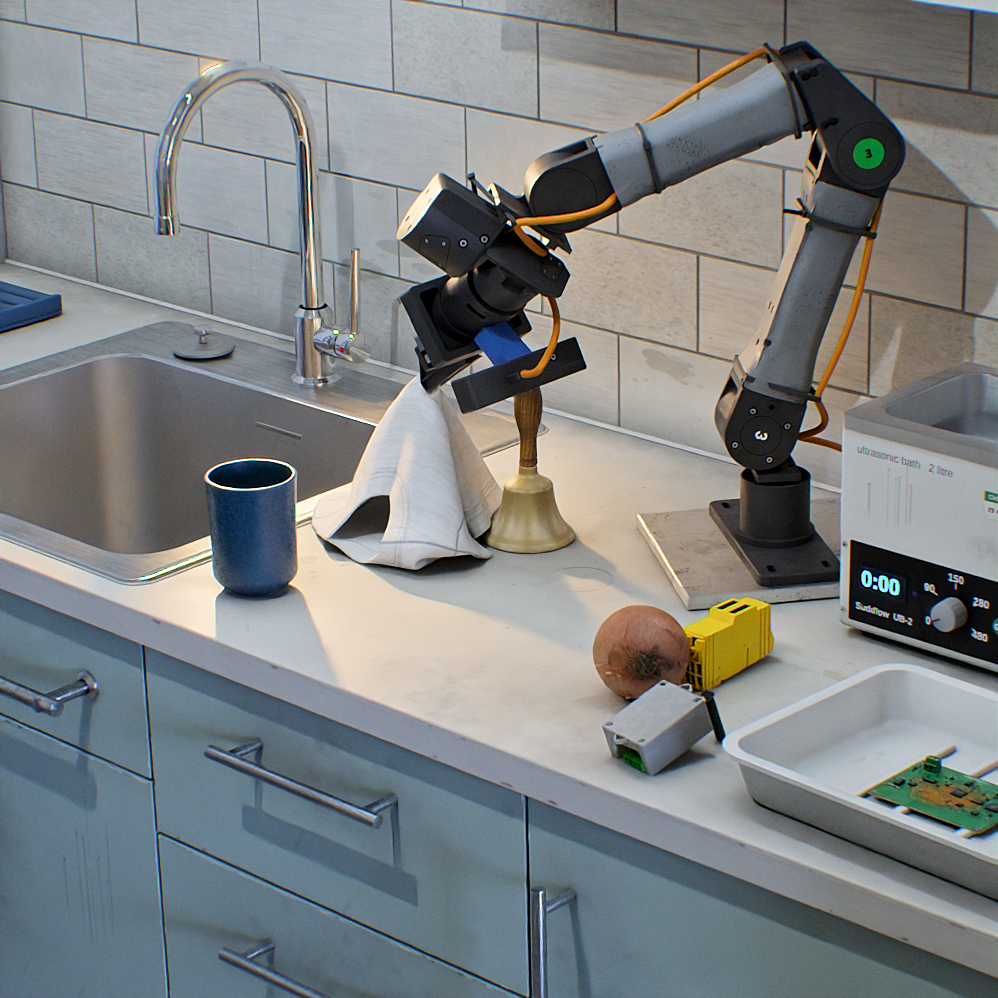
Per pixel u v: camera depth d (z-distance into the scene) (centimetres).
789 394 250.0
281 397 303.7
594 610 248.8
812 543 255.7
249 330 325.5
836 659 238.0
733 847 209.6
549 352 246.5
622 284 285.6
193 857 259.0
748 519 255.6
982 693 220.5
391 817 238.4
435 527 255.8
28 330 327.5
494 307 247.7
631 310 285.8
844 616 241.8
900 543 235.6
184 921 262.8
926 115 255.2
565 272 246.7
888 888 201.4
